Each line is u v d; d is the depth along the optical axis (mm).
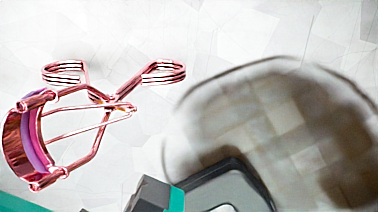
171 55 243
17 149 156
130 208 141
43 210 92
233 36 240
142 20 236
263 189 265
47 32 238
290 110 256
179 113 256
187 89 251
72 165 166
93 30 238
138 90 250
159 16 235
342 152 266
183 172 270
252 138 262
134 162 267
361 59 246
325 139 264
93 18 235
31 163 162
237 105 254
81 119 256
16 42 240
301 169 270
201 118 257
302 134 261
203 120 257
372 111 258
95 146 176
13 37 239
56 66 239
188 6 234
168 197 136
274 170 270
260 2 234
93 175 270
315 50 244
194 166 268
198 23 237
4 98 251
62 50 241
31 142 163
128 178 271
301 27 239
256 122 258
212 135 261
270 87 250
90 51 242
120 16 235
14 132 153
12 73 246
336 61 246
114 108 184
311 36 241
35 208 91
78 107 169
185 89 251
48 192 274
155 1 232
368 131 261
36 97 146
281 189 275
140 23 237
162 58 244
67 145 262
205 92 252
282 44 242
